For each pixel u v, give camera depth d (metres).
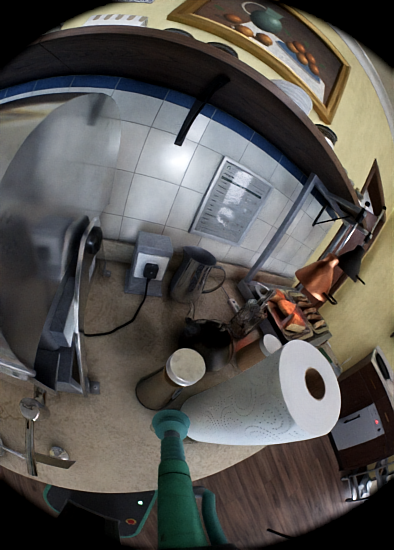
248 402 0.125
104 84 0.175
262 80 0.127
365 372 0.765
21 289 0.067
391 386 0.485
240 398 0.139
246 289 0.670
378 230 1.013
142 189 0.440
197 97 0.266
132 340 0.358
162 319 0.447
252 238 0.679
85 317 0.342
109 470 0.103
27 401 0.078
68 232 0.147
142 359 0.331
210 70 0.135
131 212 0.479
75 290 0.184
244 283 0.688
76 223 0.168
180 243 0.610
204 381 0.342
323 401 0.095
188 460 0.171
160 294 0.513
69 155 0.087
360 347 1.141
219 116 0.326
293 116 0.189
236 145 0.402
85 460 0.099
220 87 0.187
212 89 0.204
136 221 0.505
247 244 0.695
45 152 0.054
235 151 0.416
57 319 0.148
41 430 0.097
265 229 0.662
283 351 0.138
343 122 0.311
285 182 0.521
